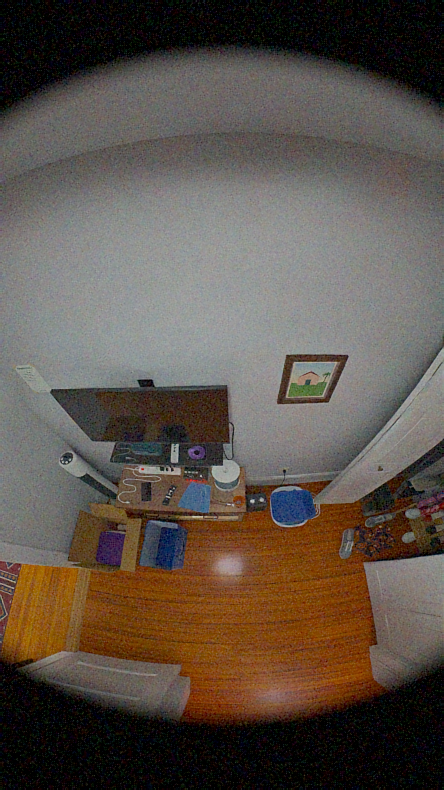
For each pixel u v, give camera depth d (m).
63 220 0.517
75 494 1.565
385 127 0.248
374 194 0.471
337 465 1.871
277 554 1.637
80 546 1.379
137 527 1.519
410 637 0.749
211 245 0.618
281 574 1.508
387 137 0.293
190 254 0.637
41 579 1.363
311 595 1.355
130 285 0.706
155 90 0.171
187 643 1.109
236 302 0.767
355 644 1.012
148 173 0.449
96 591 1.364
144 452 1.295
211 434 1.085
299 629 1.162
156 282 0.704
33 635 0.990
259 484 2.113
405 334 0.845
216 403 0.908
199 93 0.191
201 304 0.771
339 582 1.405
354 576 1.423
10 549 0.840
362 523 1.757
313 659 0.974
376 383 1.076
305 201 0.510
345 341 0.886
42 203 0.466
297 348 0.917
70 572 1.454
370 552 1.547
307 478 2.047
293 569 1.531
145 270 0.670
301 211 0.533
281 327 0.843
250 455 1.642
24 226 0.506
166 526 1.767
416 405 0.797
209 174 0.461
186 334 0.865
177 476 1.602
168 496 1.470
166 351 0.925
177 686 0.786
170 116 0.264
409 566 0.985
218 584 1.469
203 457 1.290
